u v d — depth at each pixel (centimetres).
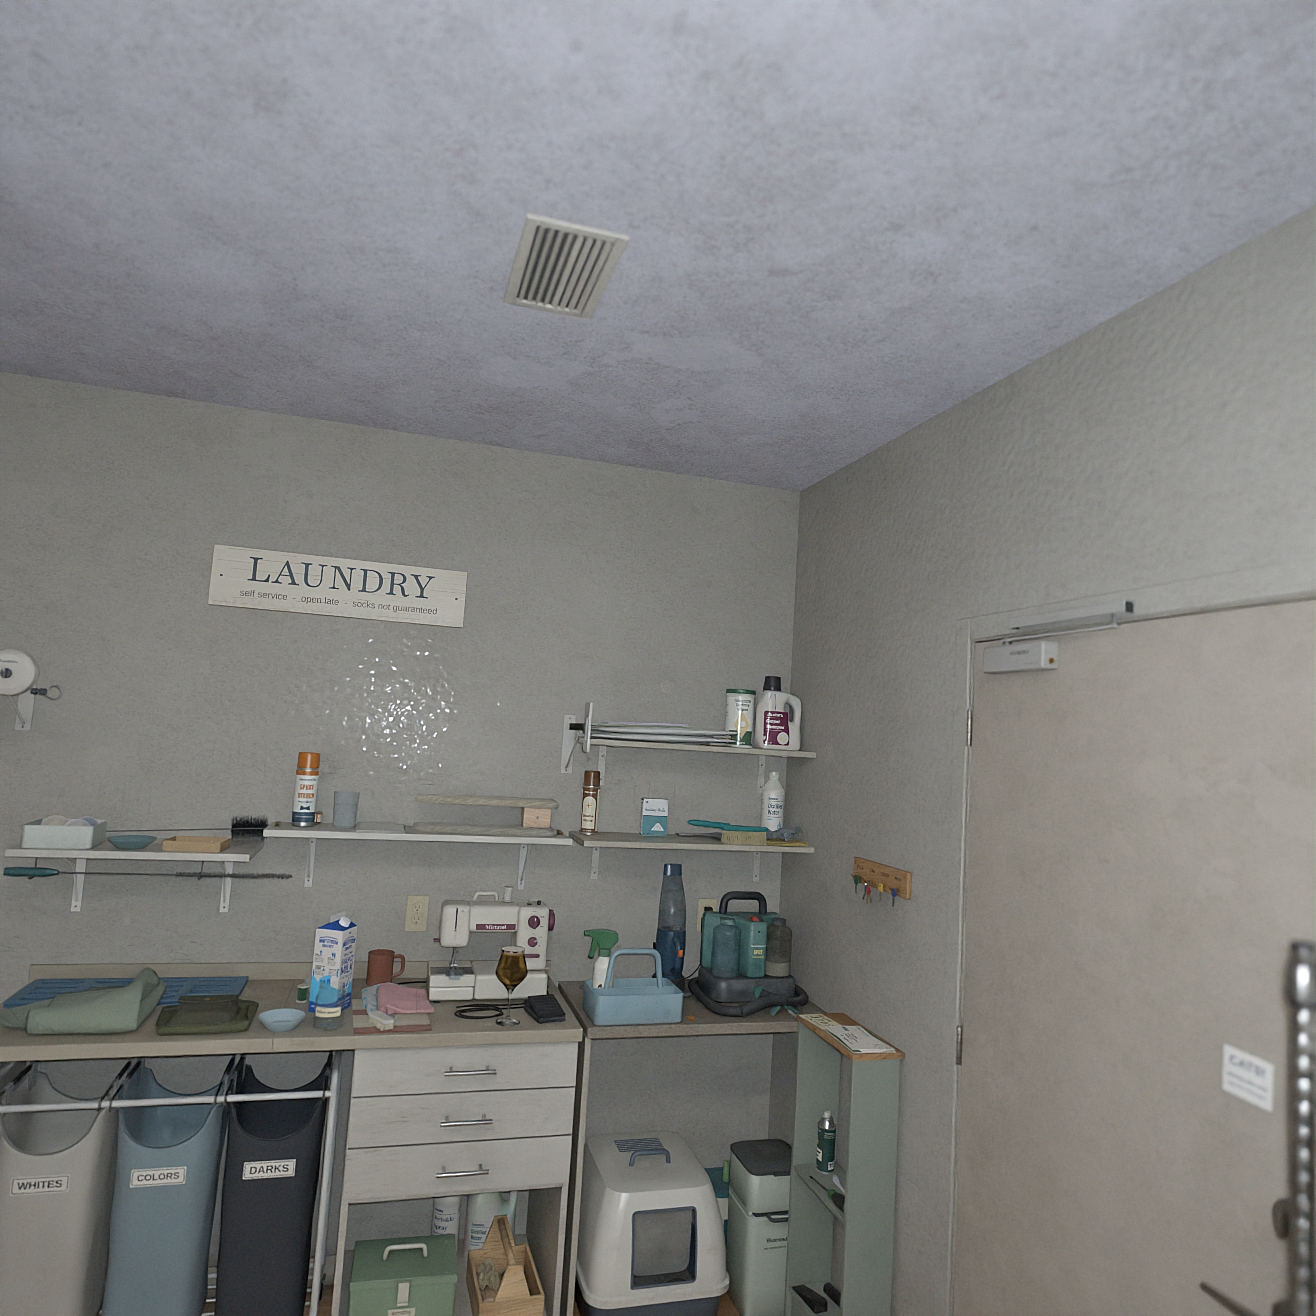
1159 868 167.5
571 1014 258.1
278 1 120.4
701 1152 309.3
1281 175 142.4
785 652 331.0
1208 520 163.5
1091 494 192.3
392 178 158.1
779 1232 270.3
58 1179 219.3
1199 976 157.5
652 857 311.4
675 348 219.9
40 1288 218.2
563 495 311.1
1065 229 160.5
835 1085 269.2
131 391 274.6
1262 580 151.3
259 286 201.5
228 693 276.6
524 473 307.7
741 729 311.8
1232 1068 149.9
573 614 309.2
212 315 218.0
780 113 135.6
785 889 319.9
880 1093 237.9
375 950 279.6
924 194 153.1
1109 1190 172.2
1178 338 173.6
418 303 204.9
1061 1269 182.1
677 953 286.2
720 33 121.0
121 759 267.1
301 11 121.8
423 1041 234.0
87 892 262.3
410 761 290.6
